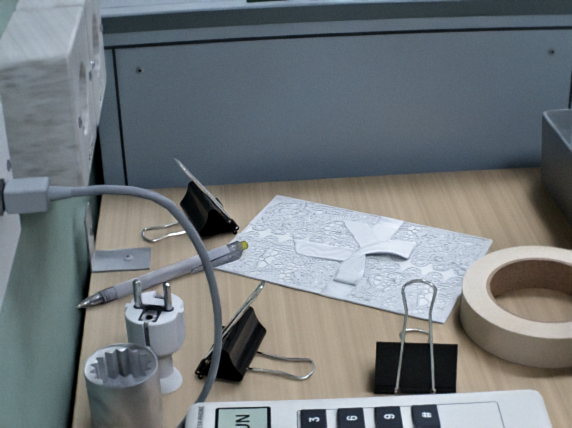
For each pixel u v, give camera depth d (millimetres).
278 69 888
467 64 900
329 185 907
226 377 678
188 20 859
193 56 876
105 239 838
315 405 581
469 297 714
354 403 582
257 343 699
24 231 588
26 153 543
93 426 634
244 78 889
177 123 904
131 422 617
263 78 891
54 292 680
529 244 818
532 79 912
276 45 877
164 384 669
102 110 892
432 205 874
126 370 644
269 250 817
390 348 666
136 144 910
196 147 917
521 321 688
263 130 915
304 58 885
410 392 664
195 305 756
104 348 637
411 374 664
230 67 883
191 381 682
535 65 905
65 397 692
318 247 817
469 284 728
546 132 868
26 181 479
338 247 815
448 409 575
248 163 929
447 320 734
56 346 672
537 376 677
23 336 564
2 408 496
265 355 701
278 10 862
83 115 593
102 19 852
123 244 830
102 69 676
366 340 716
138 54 870
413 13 873
